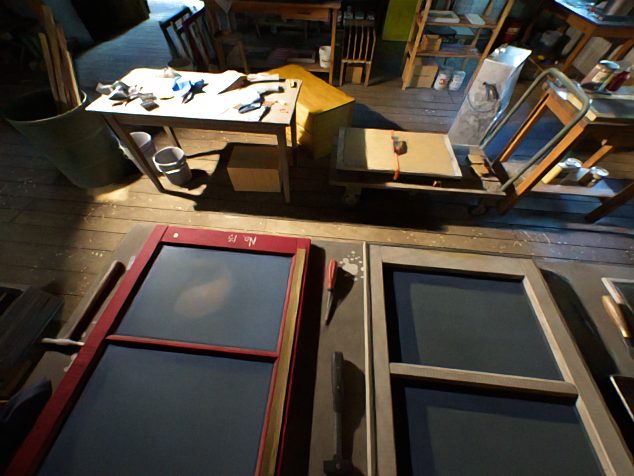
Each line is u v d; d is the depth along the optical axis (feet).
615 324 2.324
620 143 4.843
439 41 10.138
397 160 5.928
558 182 6.467
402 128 9.383
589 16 9.269
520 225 6.710
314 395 1.973
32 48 11.392
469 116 7.440
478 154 6.737
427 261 2.567
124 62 12.357
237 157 6.818
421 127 9.448
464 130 7.762
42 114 6.629
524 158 8.440
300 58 11.021
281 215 6.748
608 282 2.573
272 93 5.593
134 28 15.324
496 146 8.823
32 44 11.354
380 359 2.016
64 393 1.875
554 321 2.228
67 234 6.241
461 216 6.850
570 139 5.034
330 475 1.706
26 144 8.337
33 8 11.096
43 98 6.507
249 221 6.602
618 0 8.540
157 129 9.019
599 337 2.283
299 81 5.974
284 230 6.446
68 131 5.981
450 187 5.950
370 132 6.626
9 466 1.638
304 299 2.437
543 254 6.169
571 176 6.734
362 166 5.791
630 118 4.559
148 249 2.631
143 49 13.399
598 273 2.674
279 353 2.063
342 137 6.487
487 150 8.673
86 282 5.495
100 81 11.115
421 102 10.591
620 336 2.292
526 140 9.070
